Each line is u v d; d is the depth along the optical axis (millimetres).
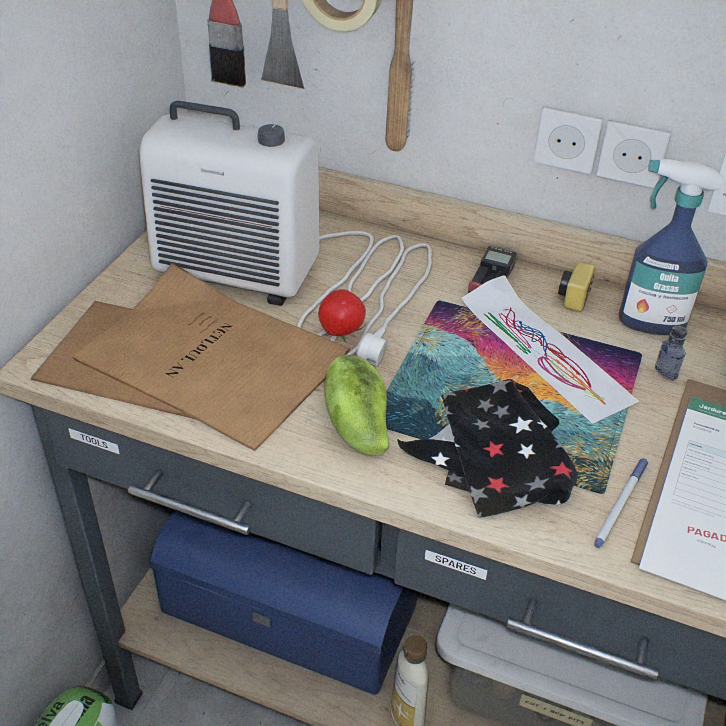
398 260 1423
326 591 1525
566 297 1339
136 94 1384
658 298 1271
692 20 1154
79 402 1184
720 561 1022
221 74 1403
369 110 1403
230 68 1392
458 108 1346
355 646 1517
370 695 1593
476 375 1237
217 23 1349
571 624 1094
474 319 1324
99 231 1391
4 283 1220
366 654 1519
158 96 1440
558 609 1086
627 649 1083
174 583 1616
